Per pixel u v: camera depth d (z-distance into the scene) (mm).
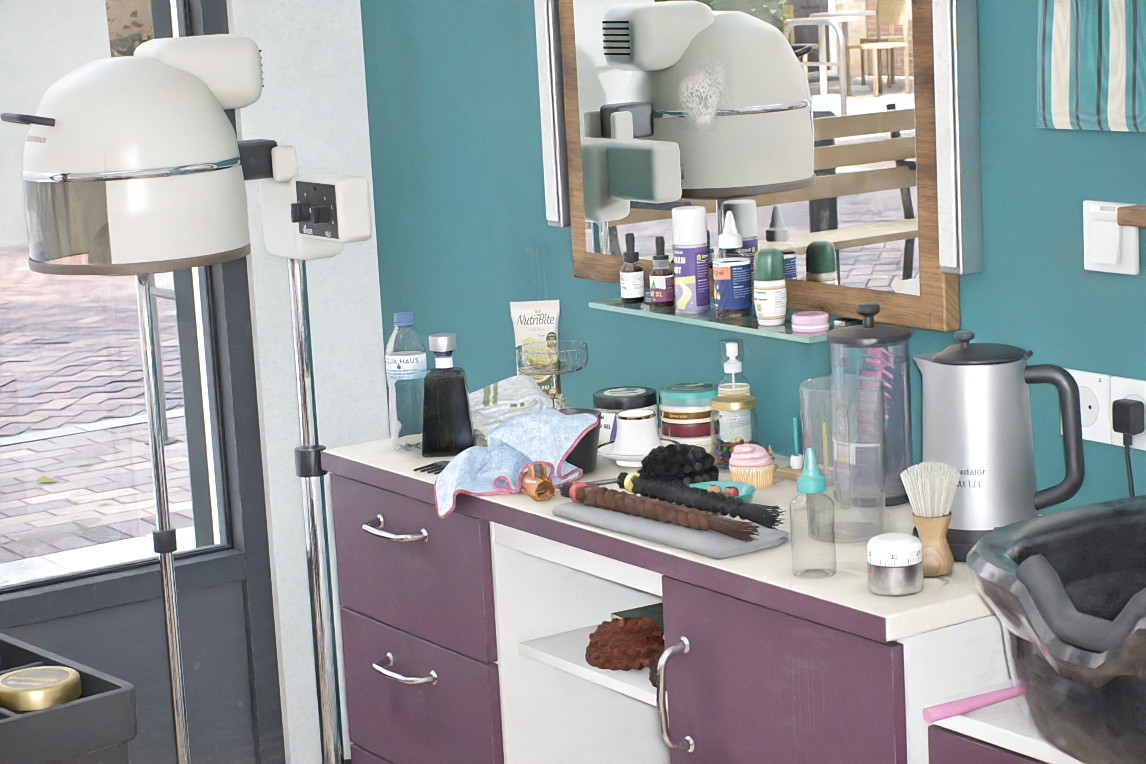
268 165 3930
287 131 4337
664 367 3767
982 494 2891
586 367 3947
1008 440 2888
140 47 3842
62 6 4148
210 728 4437
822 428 3341
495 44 4034
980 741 2588
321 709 4131
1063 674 2358
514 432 3473
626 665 3307
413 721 3664
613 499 3162
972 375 2874
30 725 2423
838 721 2809
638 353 3819
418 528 3566
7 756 2411
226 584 4420
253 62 3859
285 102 4328
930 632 2735
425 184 4287
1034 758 2527
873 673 2743
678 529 3060
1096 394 2997
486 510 3374
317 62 4353
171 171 3688
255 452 4399
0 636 2716
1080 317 3017
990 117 3097
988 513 2893
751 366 3584
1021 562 2559
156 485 3913
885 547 2765
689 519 3043
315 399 4053
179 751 3992
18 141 4133
